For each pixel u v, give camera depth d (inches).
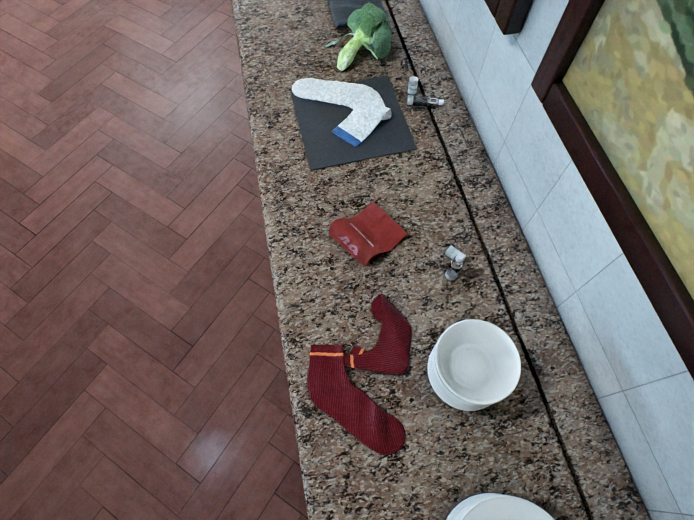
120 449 66.32
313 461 32.89
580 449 33.16
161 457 65.80
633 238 25.58
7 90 99.60
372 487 32.11
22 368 71.79
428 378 35.54
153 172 89.19
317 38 53.66
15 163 90.40
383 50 50.18
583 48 27.66
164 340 73.73
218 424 67.82
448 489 32.02
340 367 35.61
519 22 34.62
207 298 77.03
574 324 36.08
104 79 100.98
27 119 95.70
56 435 67.24
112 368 71.71
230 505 62.97
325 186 43.94
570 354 36.35
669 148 22.82
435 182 44.09
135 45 106.01
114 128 94.43
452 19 48.05
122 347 73.24
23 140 93.09
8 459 65.79
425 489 32.03
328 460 32.92
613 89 25.85
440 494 31.88
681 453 27.22
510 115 39.77
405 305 38.32
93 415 68.50
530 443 33.36
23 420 68.23
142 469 65.09
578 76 28.61
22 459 65.78
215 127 94.40
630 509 31.40
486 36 41.34
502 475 32.41
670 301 23.78
